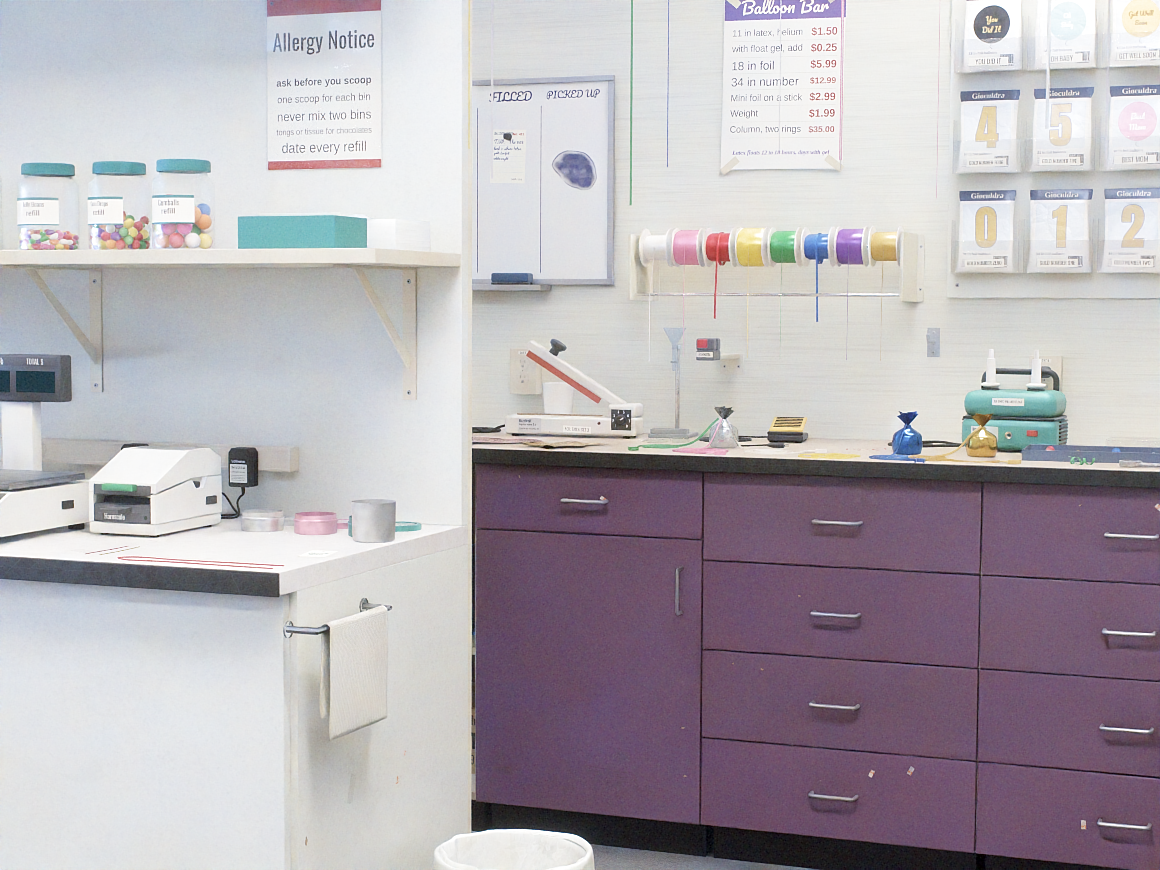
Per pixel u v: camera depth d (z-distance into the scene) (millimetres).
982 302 4514
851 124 4597
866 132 4585
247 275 3235
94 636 2721
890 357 4599
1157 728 3834
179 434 3302
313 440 3210
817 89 4616
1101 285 4403
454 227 3094
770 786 4128
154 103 3277
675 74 4744
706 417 4772
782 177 4665
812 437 4680
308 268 3193
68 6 3326
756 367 4718
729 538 4125
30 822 2781
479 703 4361
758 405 4723
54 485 2990
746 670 4131
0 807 2798
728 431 4311
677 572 4137
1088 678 3876
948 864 4078
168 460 2995
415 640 2974
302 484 3223
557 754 4300
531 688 4313
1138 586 3829
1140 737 3847
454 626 3108
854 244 4470
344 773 2768
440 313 3112
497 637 4334
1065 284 4432
